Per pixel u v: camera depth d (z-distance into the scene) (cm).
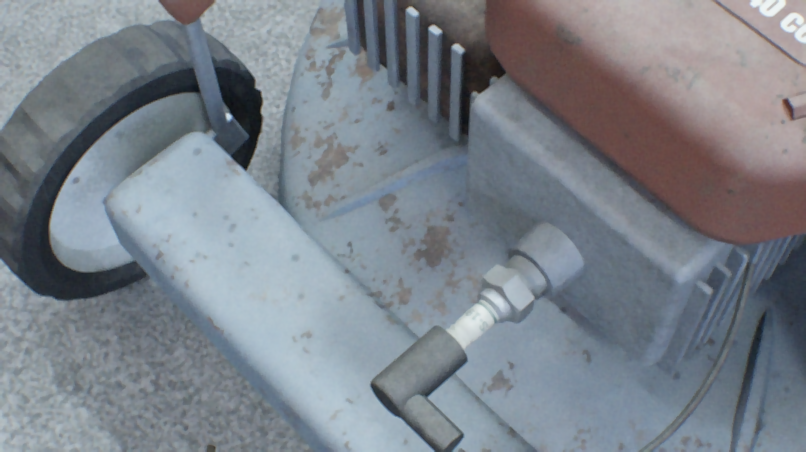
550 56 40.6
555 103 42.4
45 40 83.8
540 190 45.4
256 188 60.2
